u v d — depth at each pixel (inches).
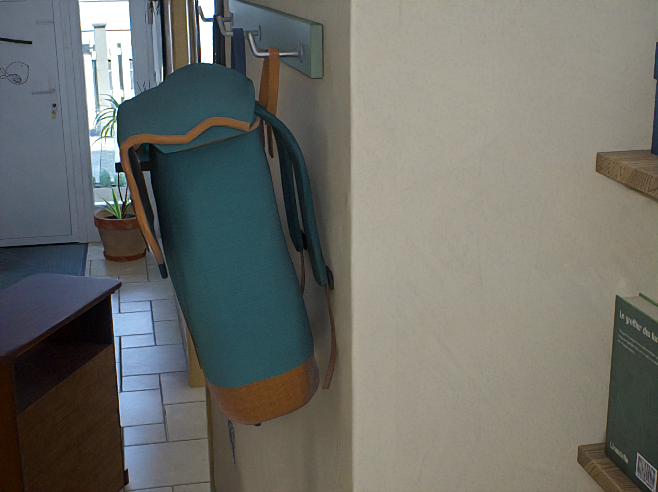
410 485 45.56
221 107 41.92
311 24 44.62
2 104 251.40
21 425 116.02
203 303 44.08
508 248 43.38
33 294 130.95
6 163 255.43
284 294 44.81
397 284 42.77
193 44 120.26
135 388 175.27
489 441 45.79
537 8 40.77
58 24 248.84
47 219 261.33
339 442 47.63
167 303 218.20
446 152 41.63
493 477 46.35
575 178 43.14
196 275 43.86
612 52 41.94
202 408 167.20
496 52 40.91
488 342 44.41
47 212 260.85
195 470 147.00
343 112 41.90
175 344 195.18
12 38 247.71
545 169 42.75
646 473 42.09
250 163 43.57
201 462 149.32
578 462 46.75
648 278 45.20
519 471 46.55
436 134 41.33
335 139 43.90
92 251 257.66
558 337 45.07
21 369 128.27
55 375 126.32
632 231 44.40
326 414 50.49
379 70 40.09
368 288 42.49
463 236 42.80
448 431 45.21
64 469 126.17
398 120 40.84
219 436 122.28
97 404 133.42
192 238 43.63
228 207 43.52
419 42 40.15
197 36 105.92
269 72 46.04
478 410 45.24
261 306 44.47
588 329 45.28
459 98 41.12
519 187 42.72
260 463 80.81
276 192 62.23
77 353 133.27
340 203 43.77
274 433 70.95
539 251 43.73
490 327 44.23
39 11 247.31
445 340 43.95
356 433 44.22
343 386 45.81
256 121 44.01
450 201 42.25
